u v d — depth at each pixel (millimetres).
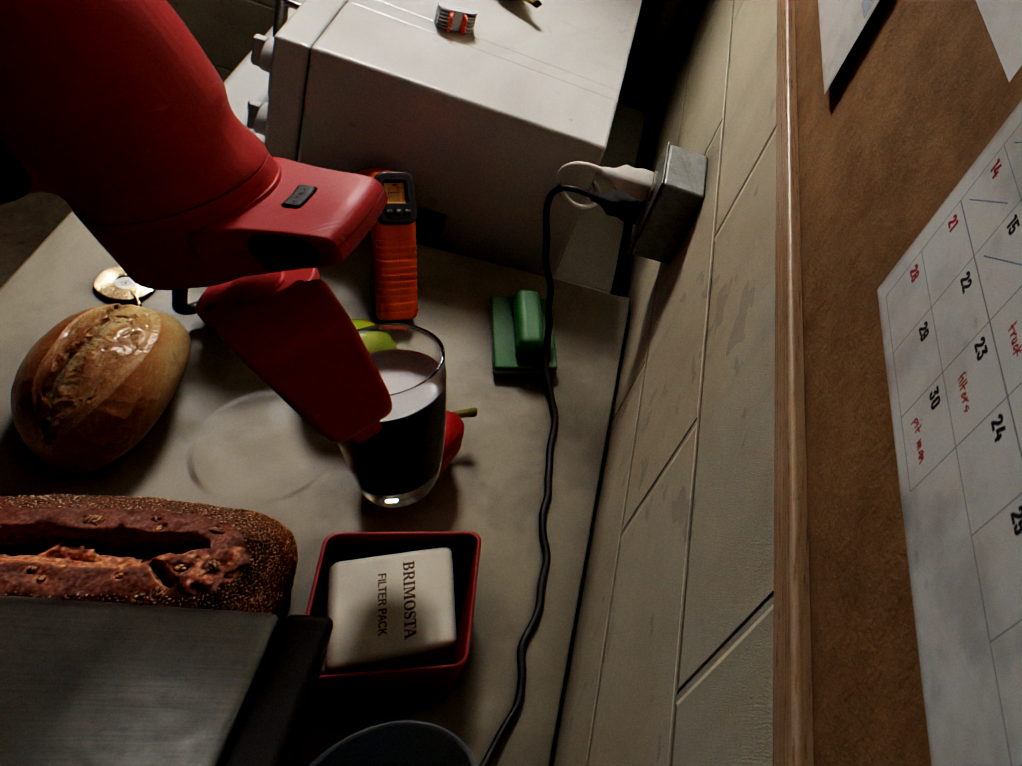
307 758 622
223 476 711
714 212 813
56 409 632
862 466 337
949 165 351
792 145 561
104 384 647
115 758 370
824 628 324
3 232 1525
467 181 960
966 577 245
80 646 387
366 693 640
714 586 493
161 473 689
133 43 390
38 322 712
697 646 488
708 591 500
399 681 640
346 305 870
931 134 376
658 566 610
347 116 879
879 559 303
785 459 391
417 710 677
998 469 247
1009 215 285
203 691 400
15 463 643
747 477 500
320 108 868
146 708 385
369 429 547
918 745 250
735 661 432
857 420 354
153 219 421
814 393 405
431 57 901
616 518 783
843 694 297
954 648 240
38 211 1580
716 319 680
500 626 749
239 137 449
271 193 462
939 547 262
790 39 660
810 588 345
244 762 391
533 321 923
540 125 924
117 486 668
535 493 846
